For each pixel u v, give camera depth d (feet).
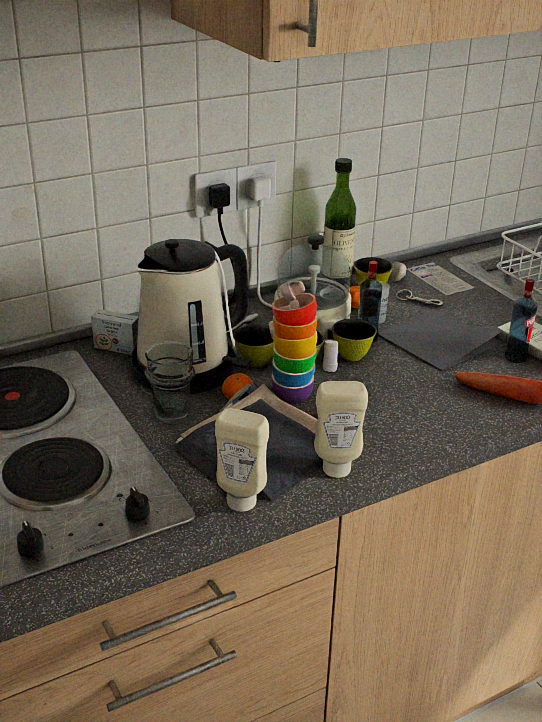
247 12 4.166
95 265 5.372
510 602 5.816
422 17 4.413
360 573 4.871
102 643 3.961
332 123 5.729
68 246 5.229
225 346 5.106
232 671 4.718
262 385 4.884
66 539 3.987
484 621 5.766
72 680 4.159
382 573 4.971
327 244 5.899
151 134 5.159
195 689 4.636
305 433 4.604
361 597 4.979
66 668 4.103
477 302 6.001
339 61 5.544
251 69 5.278
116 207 5.264
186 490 4.311
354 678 5.326
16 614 3.641
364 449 4.612
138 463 4.452
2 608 3.664
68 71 4.764
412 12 4.371
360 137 5.886
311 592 4.736
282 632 4.774
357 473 4.446
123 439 4.616
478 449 4.655
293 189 5.817
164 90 5.075
